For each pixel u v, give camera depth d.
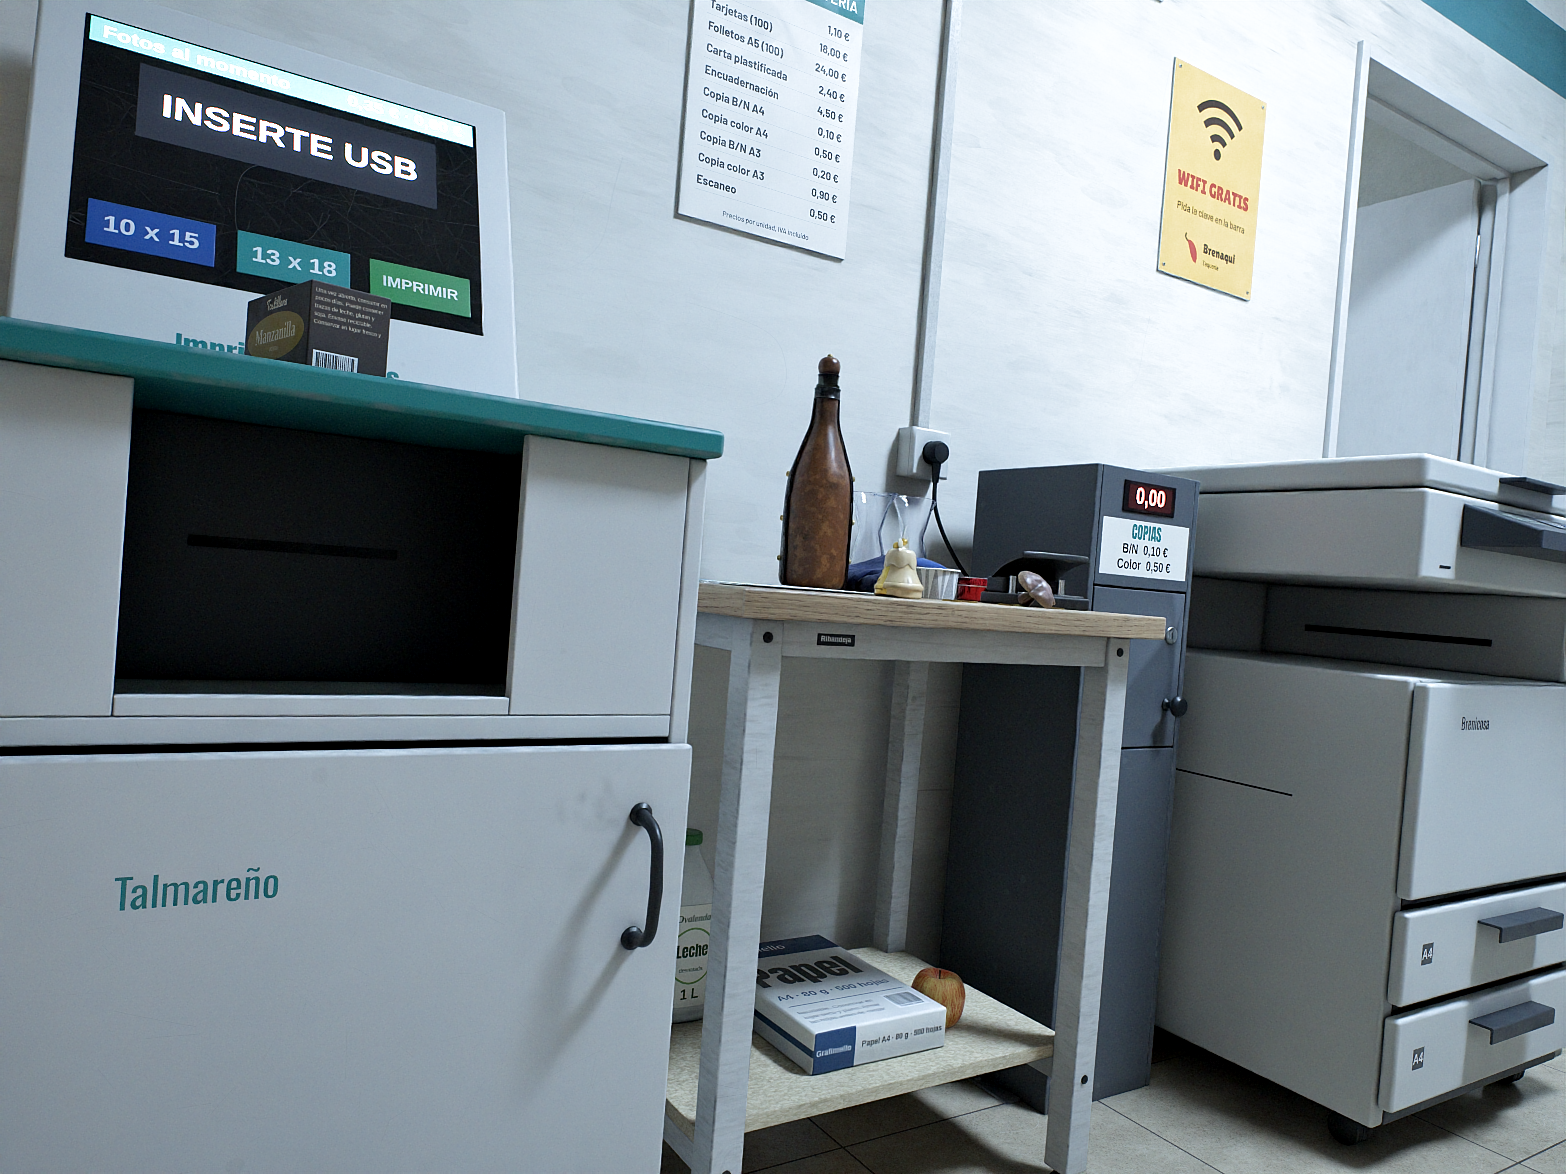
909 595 1.201
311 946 0.799
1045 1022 1.603
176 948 0.751
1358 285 3.308
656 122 1.528
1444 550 1.522
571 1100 0.918
